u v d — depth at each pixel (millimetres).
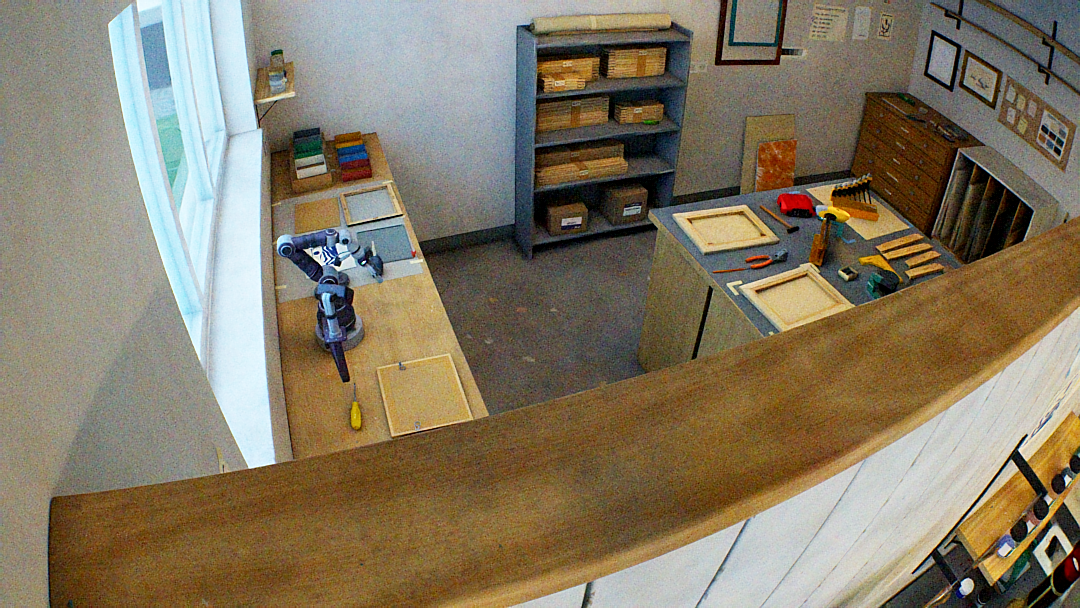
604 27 3486
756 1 3832
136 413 573
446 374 2069
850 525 554
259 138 2588
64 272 442
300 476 363
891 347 461
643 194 4170
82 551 289
